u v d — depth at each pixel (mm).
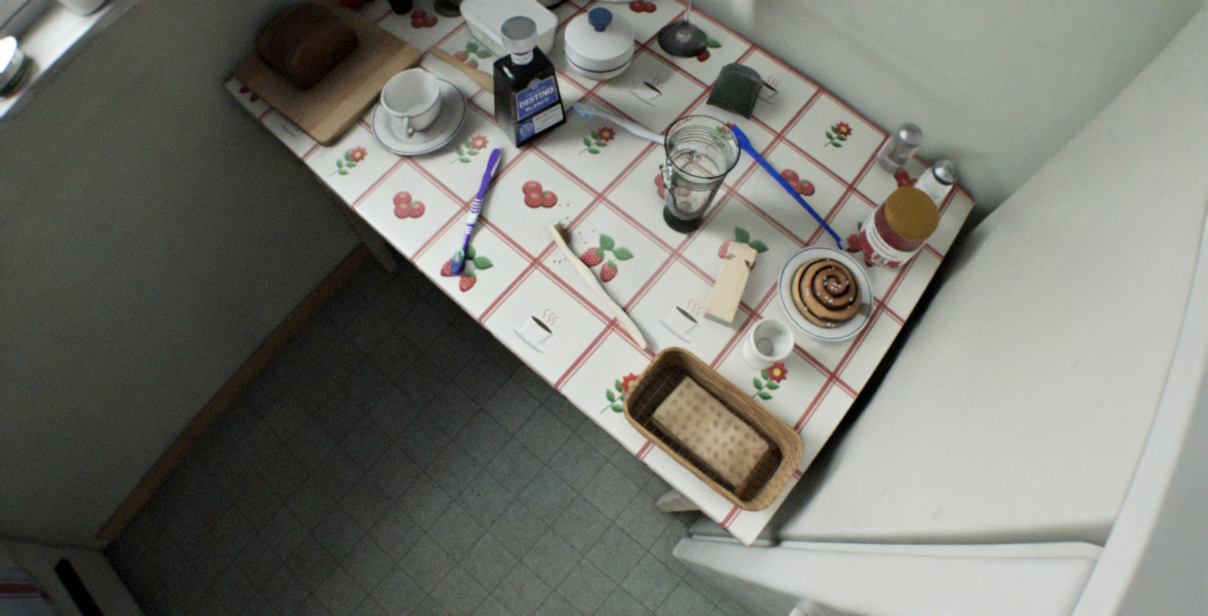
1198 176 267
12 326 749
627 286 734
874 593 347
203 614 1230
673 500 1039
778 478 631
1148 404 214
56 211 725
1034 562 226
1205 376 188
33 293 759
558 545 1322
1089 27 505
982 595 243
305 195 1207
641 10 889
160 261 973
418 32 871
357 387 1435
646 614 1273
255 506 1328
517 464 1382
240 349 1332
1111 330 285
